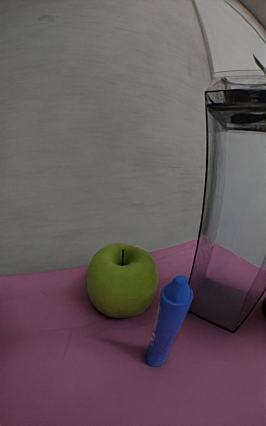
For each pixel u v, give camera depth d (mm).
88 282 133
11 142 184
